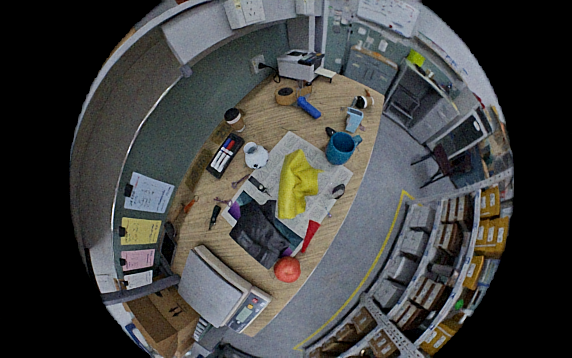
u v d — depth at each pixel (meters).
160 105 0.223
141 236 0.167
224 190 0.446
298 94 0.506
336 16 0.561
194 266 0.297
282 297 0.341
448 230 0.406
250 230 0.383
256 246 0.390
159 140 0.289
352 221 1.131
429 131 0.964
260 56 0.424
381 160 1.253
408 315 0.281
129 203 0.126
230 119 0.405
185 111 0.336
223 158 0.462
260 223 0.380
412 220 0.911
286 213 0.346
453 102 0.419
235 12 0.070
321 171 0.396
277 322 0.887
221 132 0.514
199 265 0.298
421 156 1.226
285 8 0.129
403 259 0.756
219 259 0.385
